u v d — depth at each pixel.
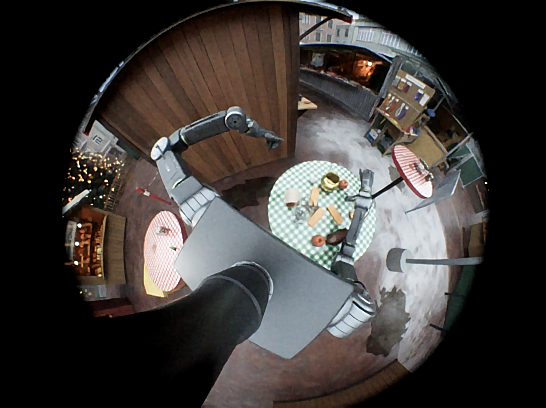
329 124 2.312
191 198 0.206
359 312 0.107
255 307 0.062
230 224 0.151
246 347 1.002
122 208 2.491
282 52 0.420
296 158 1.989
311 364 0.766
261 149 1.652
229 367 0.771
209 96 0.679
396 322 0.749
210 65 0.391
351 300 0.124
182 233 0.625
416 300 0.772
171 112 0.619
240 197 1.839
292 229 0.565
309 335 0.091
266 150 1.703
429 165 1.157
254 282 0.085
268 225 1.644
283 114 1.154
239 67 0.503
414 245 1.188
